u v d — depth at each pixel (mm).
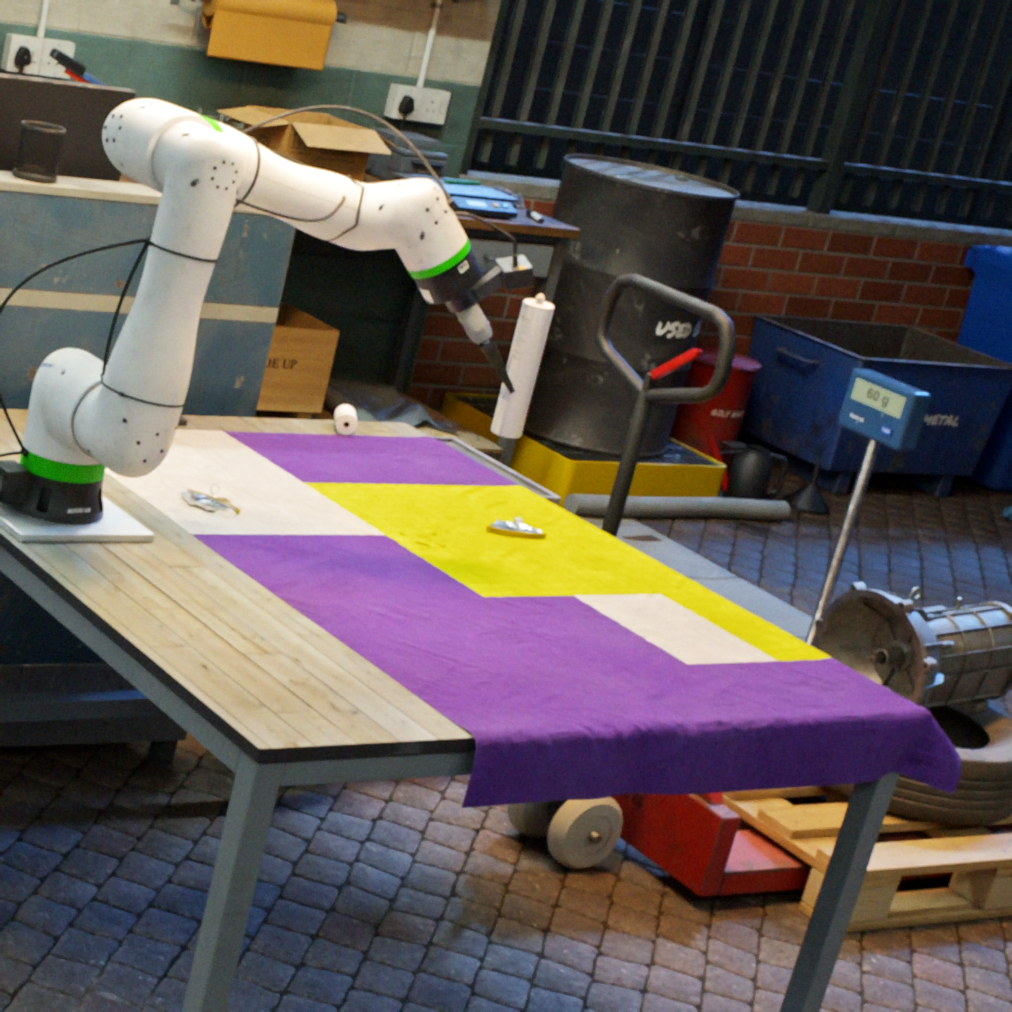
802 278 8269
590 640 3430
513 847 4602
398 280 7467
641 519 7205
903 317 8578
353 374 7534
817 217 8185
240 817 2854
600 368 7192
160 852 4282
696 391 4121
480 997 3967
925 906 4641
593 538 3968
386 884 4329
